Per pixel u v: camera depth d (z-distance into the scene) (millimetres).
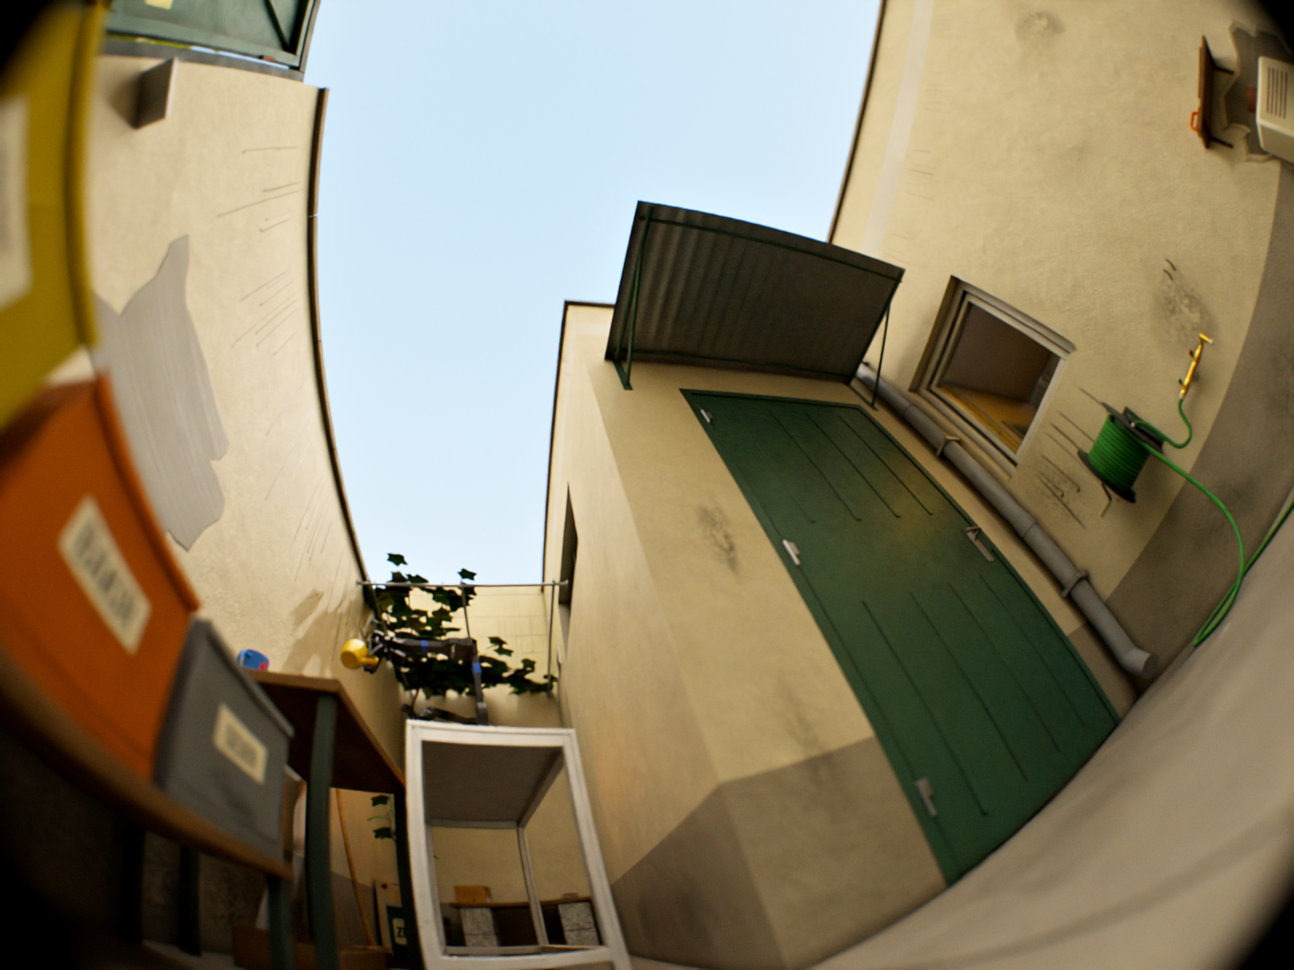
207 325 879
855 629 1212
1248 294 541
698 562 1329
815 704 998
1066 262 1417
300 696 898
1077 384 1468
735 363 2560
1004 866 480
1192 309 830
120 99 228
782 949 518
